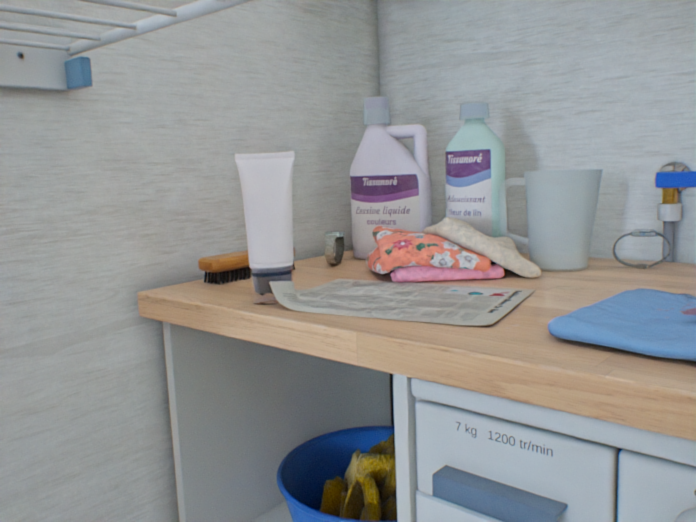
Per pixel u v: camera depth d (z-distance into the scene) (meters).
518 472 0.614
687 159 1.017
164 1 0.984
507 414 0.611
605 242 1.119
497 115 1.220
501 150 1.047
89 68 0.839
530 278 0.924
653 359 0.541
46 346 0.882
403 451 0.705
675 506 0.522
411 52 1.327
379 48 1.379
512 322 0.682
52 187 0.874
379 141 1.129
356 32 1.323
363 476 1.020
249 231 0.813
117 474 0.976
